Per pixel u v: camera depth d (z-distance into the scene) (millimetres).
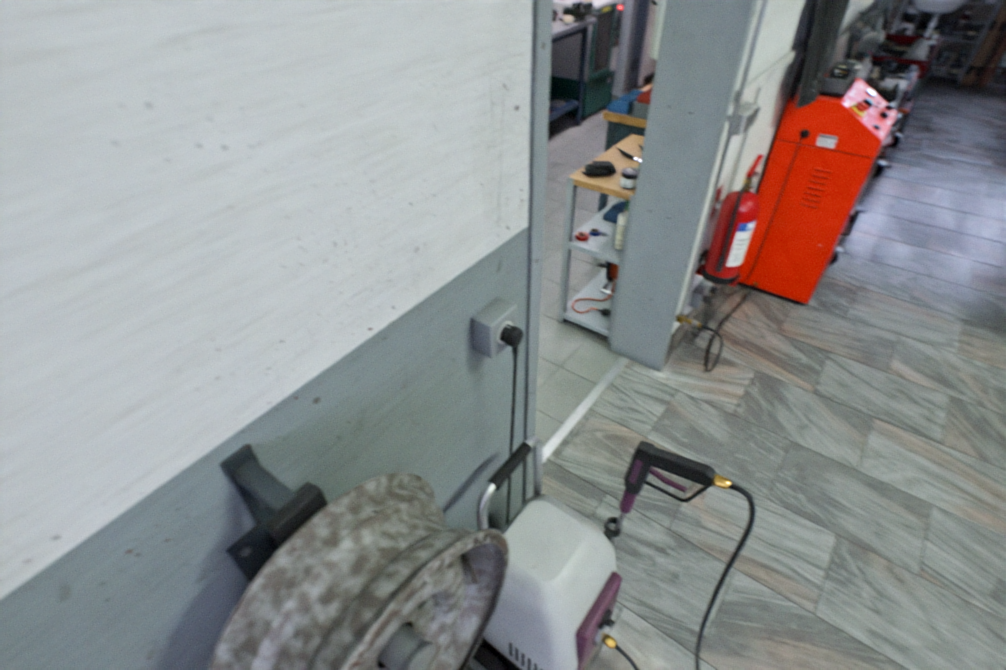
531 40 823
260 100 525
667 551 1879
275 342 656
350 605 583
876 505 1991
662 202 2068
